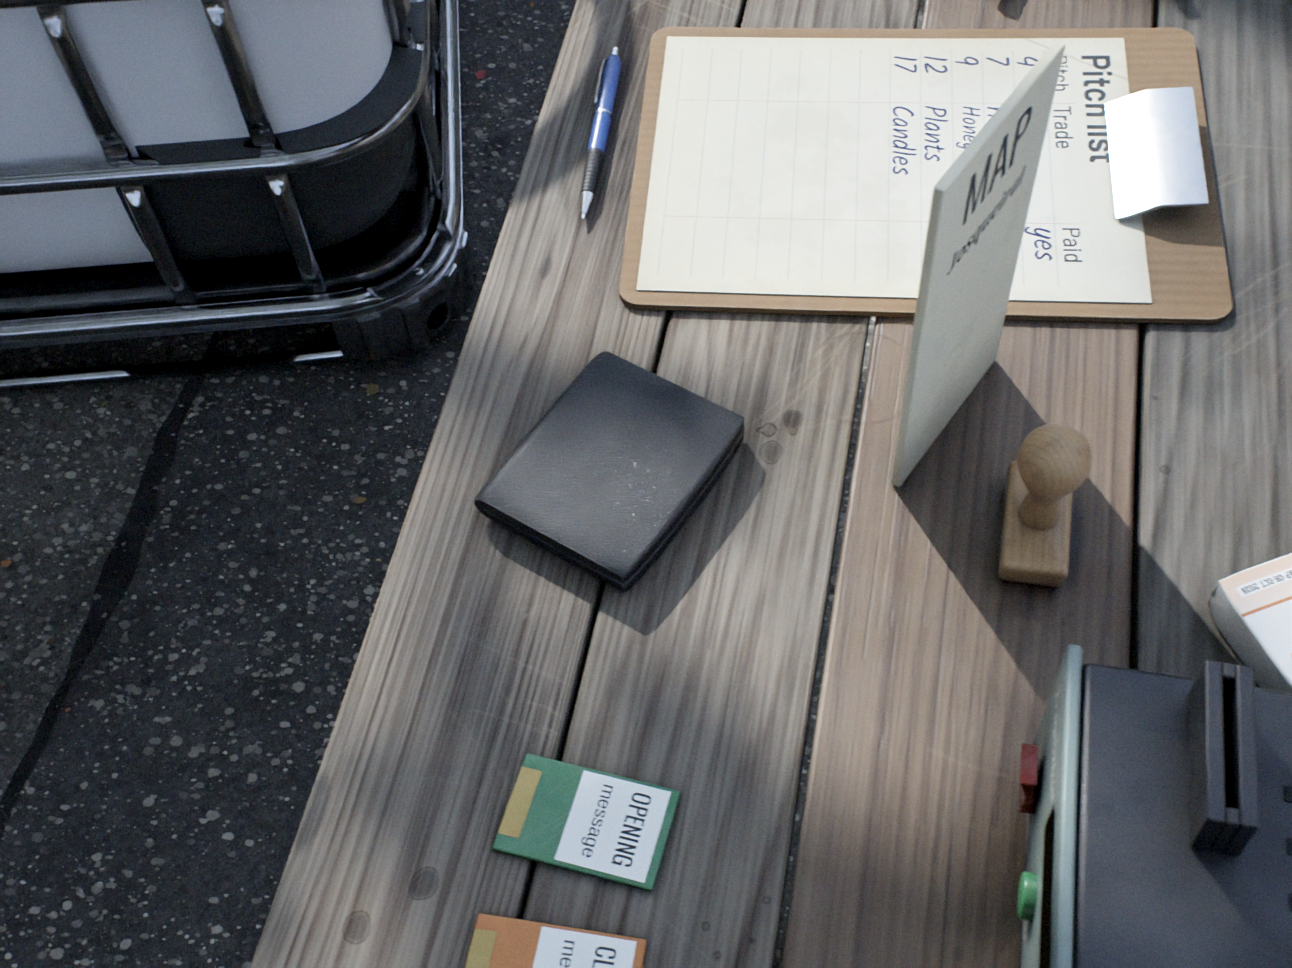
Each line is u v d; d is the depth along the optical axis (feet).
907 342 2.683
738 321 2.733
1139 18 3.108
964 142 2.924
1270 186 2.836
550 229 2.883
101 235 5.455
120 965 4.705
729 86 3.050
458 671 2.366
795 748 2.264
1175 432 2.544
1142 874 1.803
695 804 2.224
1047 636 2.345
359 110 5.170
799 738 2.273
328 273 5.706
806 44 3.104
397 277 5.738
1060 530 2.383
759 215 2.851
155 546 5.554
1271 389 2.582
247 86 4.874
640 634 2.386
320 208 5.421
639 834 2.189
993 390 2.613
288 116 5.087
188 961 4.698
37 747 5.128
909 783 2.223
